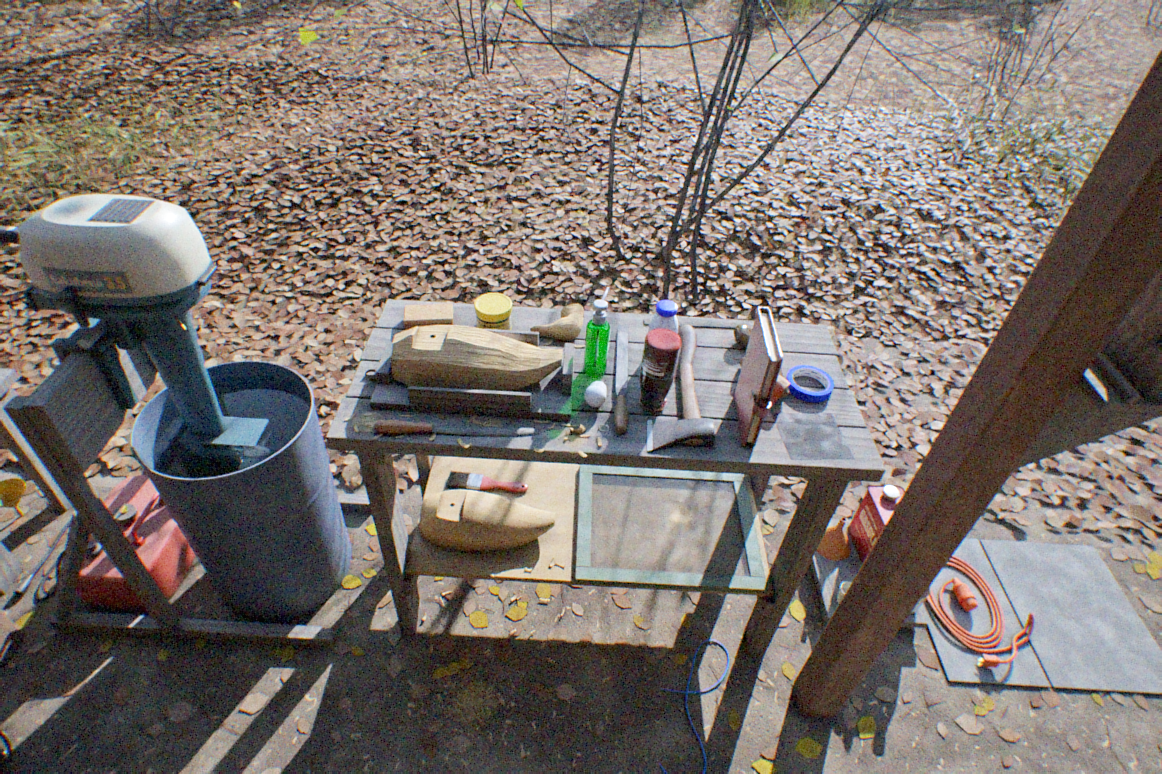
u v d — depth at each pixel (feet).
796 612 6.325
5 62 16.849
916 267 12.345
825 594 6.258
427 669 5.774
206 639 5.870
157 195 12.559
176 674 5.641
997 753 5.458
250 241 12.131
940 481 3.714
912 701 5.748
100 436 4.538
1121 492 7.779
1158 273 2.935
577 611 6.239
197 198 12.545
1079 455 8.527
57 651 5.741
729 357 4.958
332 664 5.768
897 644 6.137
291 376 5.599
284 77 17.850
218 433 5.196
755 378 4.070
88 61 17.345
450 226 12.679
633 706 5.618
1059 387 3.139
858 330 11.169
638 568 5.537
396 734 5.366
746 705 5.664
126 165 13.194
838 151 15.037
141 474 7.215
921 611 6.166
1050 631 6.270
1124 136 2.569
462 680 5.717
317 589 6.025
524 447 4.193
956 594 6.441
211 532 5.082
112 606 5.973
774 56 8.823
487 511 5.511
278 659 5.778
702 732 5.484
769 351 3.831
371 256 11.982
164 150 14.444
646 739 5.424
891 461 8.200
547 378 4.597
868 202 13.189
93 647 5.781
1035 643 6.171
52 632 5.865
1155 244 2.634
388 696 5.588
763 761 5.326
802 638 6.142
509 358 4.380
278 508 5.154
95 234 3.847
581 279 11.700
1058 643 6.182
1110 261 2.692
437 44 19.962
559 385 4.548
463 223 12.789
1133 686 5.904
